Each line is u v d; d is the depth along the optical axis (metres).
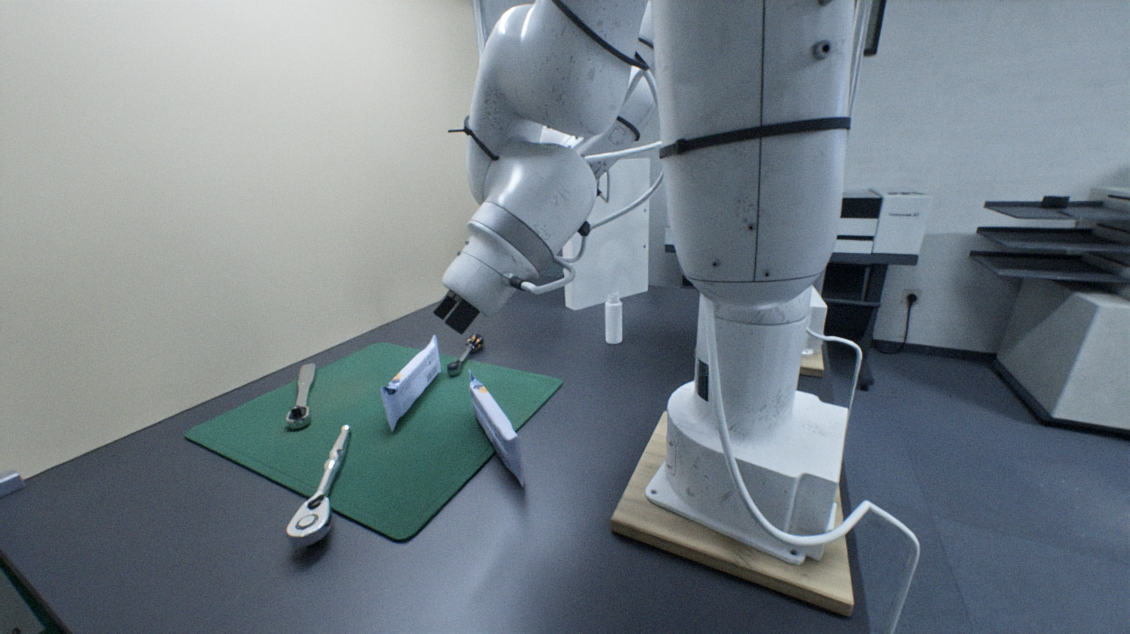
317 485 0.428
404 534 0.366
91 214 0.483
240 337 0.634
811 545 0.283
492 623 0.295
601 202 0.857
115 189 0.498
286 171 0.664
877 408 1.938
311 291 0.722
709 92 0.177
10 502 0.430
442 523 0.379
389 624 0.298
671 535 0.339
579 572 0.328
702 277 0.216
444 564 0.340
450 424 0.517
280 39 0.634
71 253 0.473
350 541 0.366
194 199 0.565
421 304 0.951
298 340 0.712
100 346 0.502
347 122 0.744
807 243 0.188
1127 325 1.516
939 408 1.915
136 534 0.384
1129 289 1.562
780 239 0.187
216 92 0.573
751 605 0.298
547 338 0.761
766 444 0.323
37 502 0.428
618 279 0.940
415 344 0.763
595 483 0.417
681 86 0.184
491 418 0.439
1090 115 1.829
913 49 2.004
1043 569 1.183
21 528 0.397
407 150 0.866
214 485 0.440
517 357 0.693
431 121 0.914
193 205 0.565
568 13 0.279
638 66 0.310
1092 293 1.642
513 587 0.319
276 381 0.653
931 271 2.262
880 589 1.151
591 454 0.458
